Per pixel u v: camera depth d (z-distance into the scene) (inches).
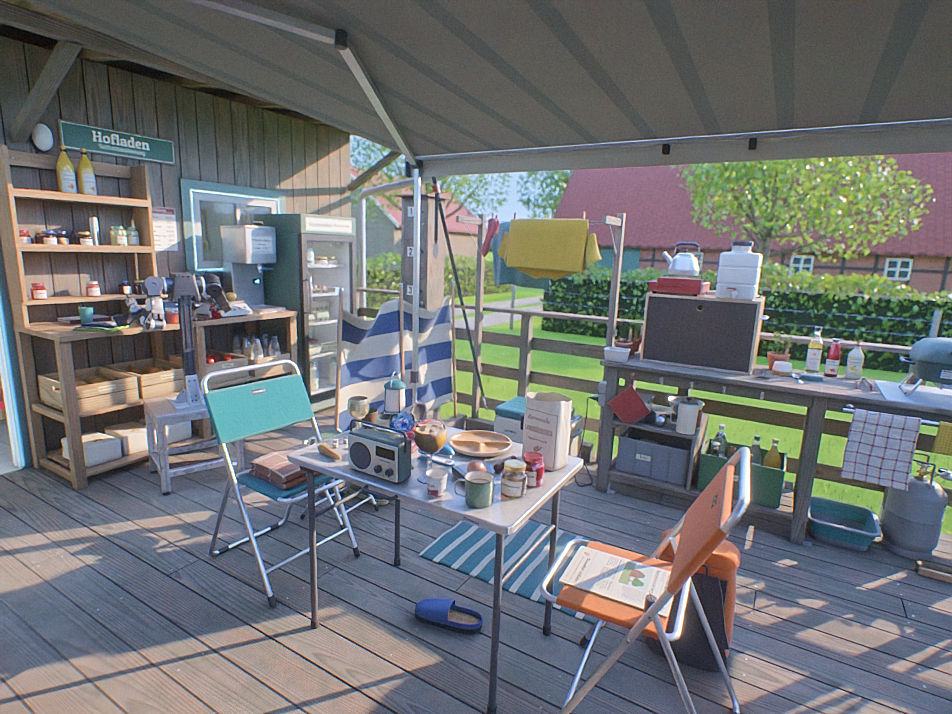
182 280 118.31
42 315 129.37
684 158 85.55
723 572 70.61
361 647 76.21
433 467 71.40
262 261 161.51
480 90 69.63
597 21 50.18
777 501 108.99
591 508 119.70
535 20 50.73
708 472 115.33
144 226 141.19
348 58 58.55
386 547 101.40
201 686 68.49
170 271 154.40
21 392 127.28
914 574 98.58
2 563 92.45
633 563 67.08
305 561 96.08
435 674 71.70
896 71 55.49
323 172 197.78
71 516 108.65
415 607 82.24
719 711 67.41
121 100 137.81
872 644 80.14
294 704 66.43
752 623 83.87
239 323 175.96
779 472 107.94
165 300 143.94
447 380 161.39
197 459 138.87
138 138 141.79
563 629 81.05
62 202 129.81
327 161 198.72
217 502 116.51
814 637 81.23
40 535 101.45
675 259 122.05
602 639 79.24
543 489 65.96
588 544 71.51
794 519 107.27
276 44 61.04
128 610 81.94
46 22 96.68
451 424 160.68
